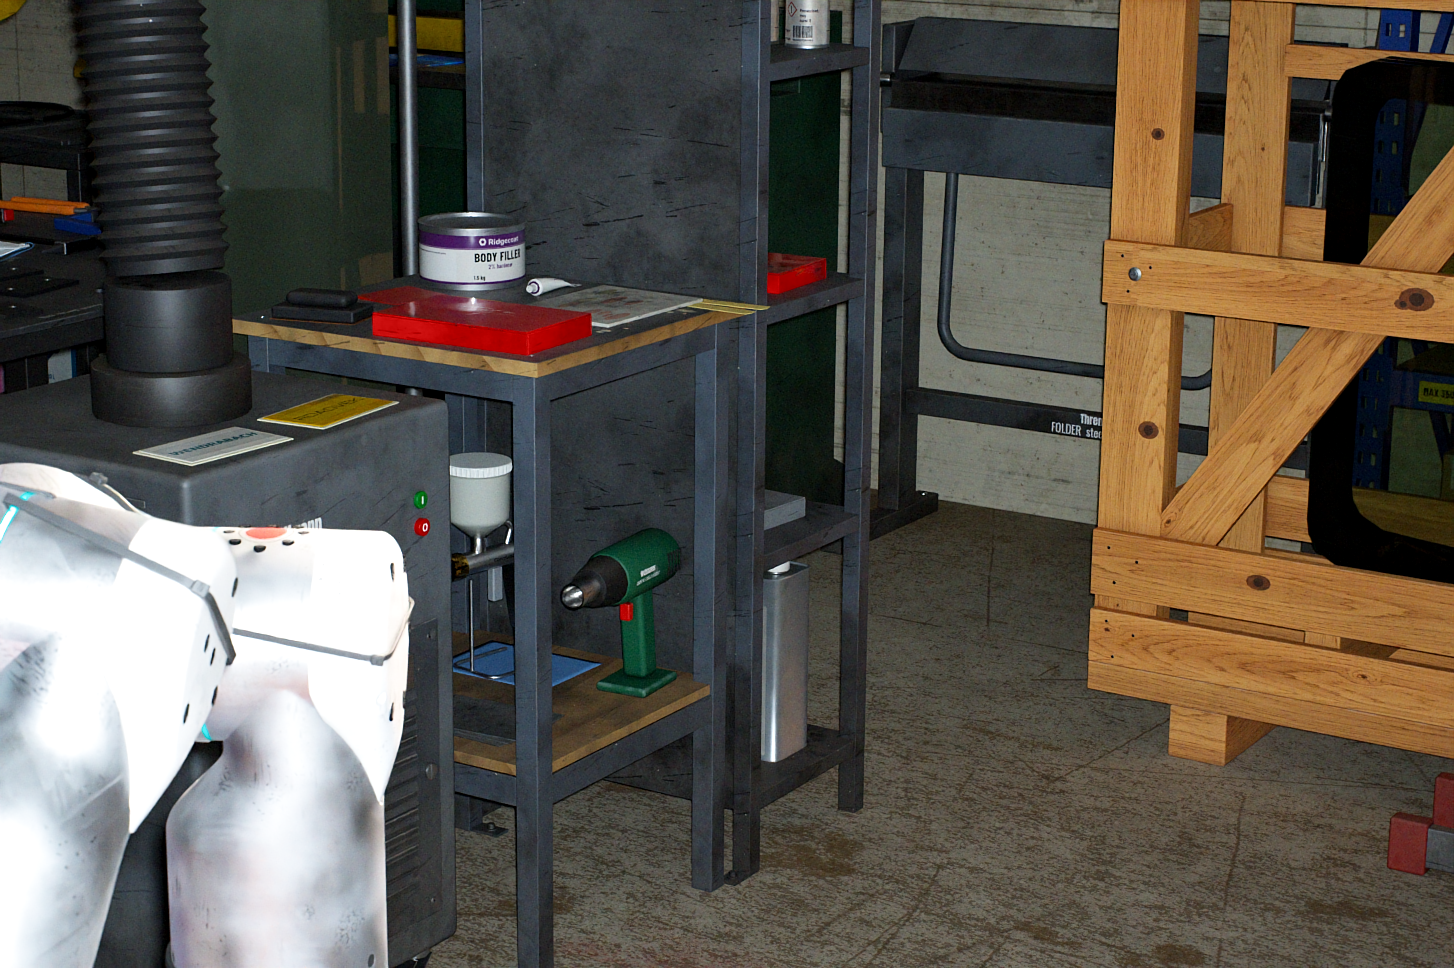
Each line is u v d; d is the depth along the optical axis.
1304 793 4.527
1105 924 4.015
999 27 5.702
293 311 3.767
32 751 1.150
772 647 4.254
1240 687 4.591
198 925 1.602
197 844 1.590
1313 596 4.491
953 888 4.137
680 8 3.930
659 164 4.001
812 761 4.302
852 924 4.007
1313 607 4.494
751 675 4.094
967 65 5.696
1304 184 5.303
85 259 4.204
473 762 3.748
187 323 3.344
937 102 5.715
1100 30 5.592
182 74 3.319
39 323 3.741
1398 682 4.444
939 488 6.267
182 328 3.342
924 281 6.180
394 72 5.922
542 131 4.097
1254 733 4.739
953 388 6.196
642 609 3.979
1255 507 5.030
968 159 5.667
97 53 3.299
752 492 4.027
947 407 5.936
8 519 1.185
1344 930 4.000
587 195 4.078
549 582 3.648
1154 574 4.632
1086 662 5.169
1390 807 4.470
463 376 3.617
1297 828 4.379
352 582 1.560
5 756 1.148
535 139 4.106
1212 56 5.453
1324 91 5.313
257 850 1.577
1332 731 4.521
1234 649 4.583
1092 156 5.522
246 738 1.573
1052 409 5.809
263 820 1.574
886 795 4.503
